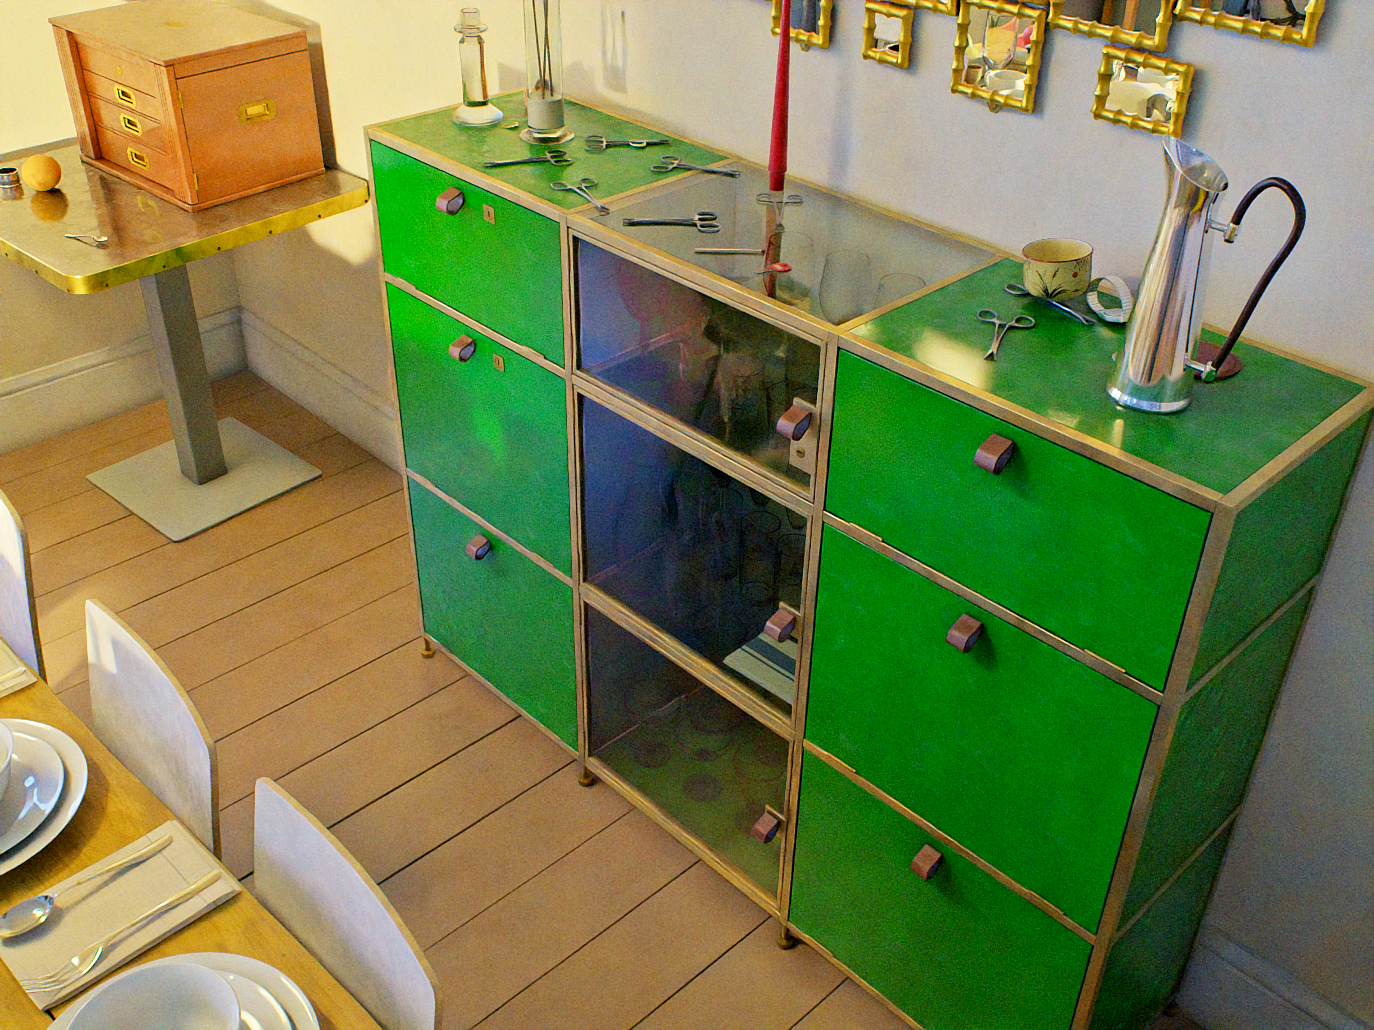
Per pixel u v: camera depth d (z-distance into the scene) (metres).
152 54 2.694
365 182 3.000
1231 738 1.696
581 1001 2.132
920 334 1.619
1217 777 1.727
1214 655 1.493
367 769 2.544
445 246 2.170
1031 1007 1.824
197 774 1.463
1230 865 1.982
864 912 2.022
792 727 1.978
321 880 1.332
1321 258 1.554
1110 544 1.441
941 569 1.637
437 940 2.223
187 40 2.783
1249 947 2.014
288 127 2.930
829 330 1.622
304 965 1.277
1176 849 1.731
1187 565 1.381
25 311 3.358
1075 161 1.735
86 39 2.864
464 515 2.464
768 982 2.167
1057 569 1.506
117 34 2.811
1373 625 1.678
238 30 2.854
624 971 2.180
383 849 2.382
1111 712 1.527
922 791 1.819
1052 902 1.716
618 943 2.225
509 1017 2.105
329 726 2.639
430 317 2.287
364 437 3.471
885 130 1.935
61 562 3.066
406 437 2.513
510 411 2.215
